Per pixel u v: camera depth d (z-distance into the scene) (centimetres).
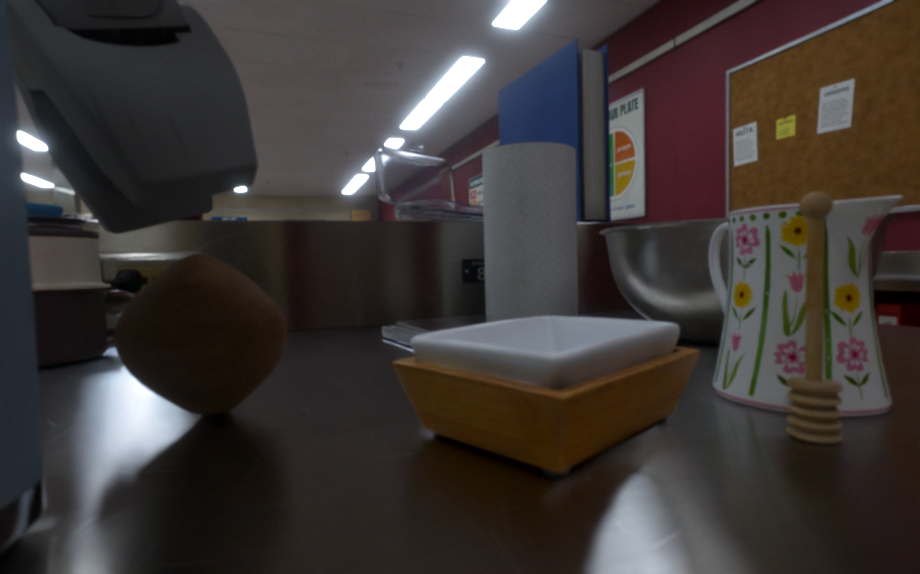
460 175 714.1
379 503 17.6
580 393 18.1
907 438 22.8
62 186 771.0
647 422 23.8
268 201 1190.4
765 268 27.9
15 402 14.3
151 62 24.8
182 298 21.9
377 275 71.4
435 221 74.0
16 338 14.4
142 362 23.1
